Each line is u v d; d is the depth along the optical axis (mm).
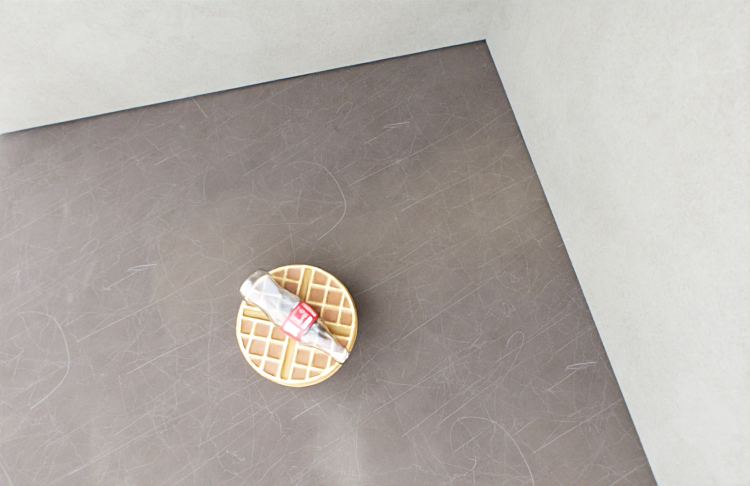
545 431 663
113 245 767
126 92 801
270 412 678
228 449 664
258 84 864
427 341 707
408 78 861
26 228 780
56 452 667
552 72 667
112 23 669
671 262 511
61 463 662
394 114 837
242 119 840
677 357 535
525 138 796
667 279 523
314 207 782
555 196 735
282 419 675
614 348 661
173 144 827
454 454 656
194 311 729
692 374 517
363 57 847
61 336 721
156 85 801
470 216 771
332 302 636
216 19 701
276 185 796
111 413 683
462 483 644
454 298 727
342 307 632
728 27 387
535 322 712
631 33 497
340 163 807
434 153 810
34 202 796
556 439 659
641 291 574
